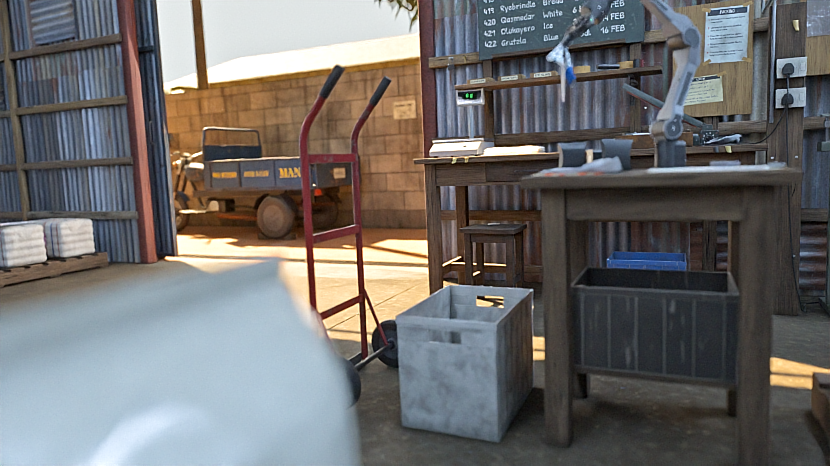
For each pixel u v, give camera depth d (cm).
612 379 215.3
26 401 34.9
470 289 218.6
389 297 361.1
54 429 33.9
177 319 48.1
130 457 34.4
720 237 337.9
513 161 311.5
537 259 385.7
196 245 651.3
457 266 359.5
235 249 605.6
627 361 163.1
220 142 837.9
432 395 178.8
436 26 395.8
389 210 737.0
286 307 57.2
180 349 44.5
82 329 41.0
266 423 42.3
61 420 34.6
